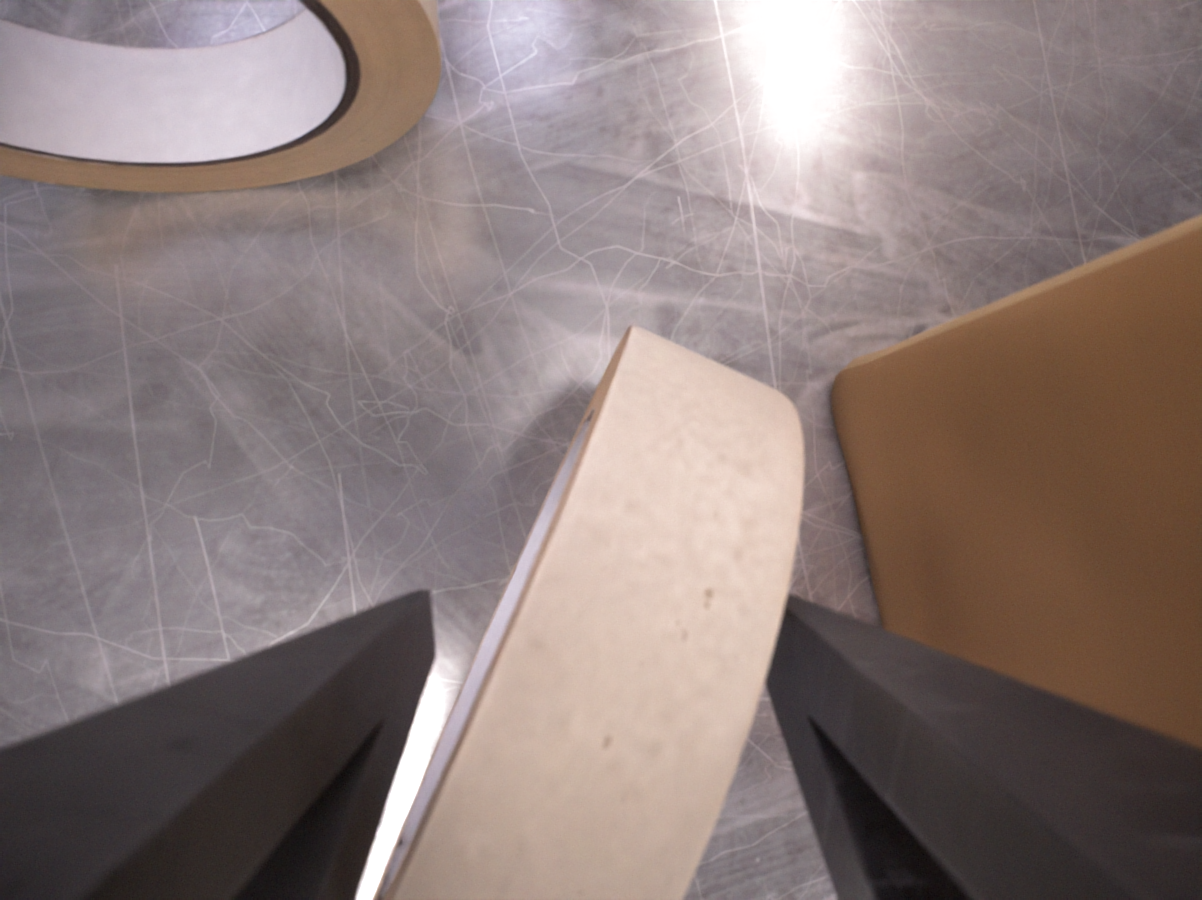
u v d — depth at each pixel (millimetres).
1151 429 98
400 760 91
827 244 198
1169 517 98
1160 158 209
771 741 188
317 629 82
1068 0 210
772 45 201
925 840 61
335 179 188
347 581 182
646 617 81
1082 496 113
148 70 168
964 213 203
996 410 128
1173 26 213
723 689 80
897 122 203
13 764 52
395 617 88
